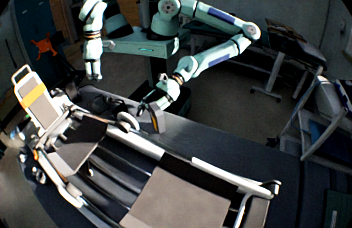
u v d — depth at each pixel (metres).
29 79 0.326
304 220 0.299
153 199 0.299
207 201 0.308
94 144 0.383
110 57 2.572
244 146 0.528
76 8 4.115
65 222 0.330
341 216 0.224
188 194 0.315
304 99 0.758
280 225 0.314
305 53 1.208
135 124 0.365
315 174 0.404
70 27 3.354
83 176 0.418
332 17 0.873
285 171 0.439
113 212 0.378
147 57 1.132
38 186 0.400
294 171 0.432
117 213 0.377
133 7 2.249
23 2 0.813
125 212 0.381
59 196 0.390
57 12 2.984
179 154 0.343
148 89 1.368
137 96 1.306
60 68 1.581
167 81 0.602
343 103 0.435
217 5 1.838
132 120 0.359
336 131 0.643
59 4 2.723
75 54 3.006
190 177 0.337
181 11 0.596
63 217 0.341
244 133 1.317
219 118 1.453
